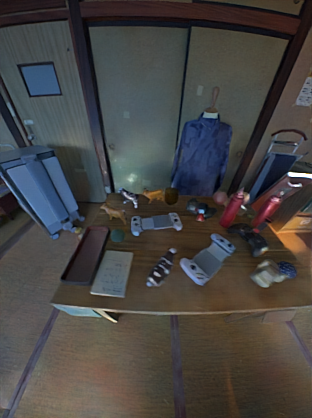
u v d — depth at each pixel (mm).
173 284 372
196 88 1007
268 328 750
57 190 1044
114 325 760
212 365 624
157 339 714
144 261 430
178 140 1290
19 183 797
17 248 1154
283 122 1123
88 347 665
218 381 574
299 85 935
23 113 1105
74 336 698
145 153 1417
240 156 1372
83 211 1664
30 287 893
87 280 365
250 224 593
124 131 1270
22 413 451
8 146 1300
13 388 505
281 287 361
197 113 1128
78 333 711
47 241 1249
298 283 369
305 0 649
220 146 943
